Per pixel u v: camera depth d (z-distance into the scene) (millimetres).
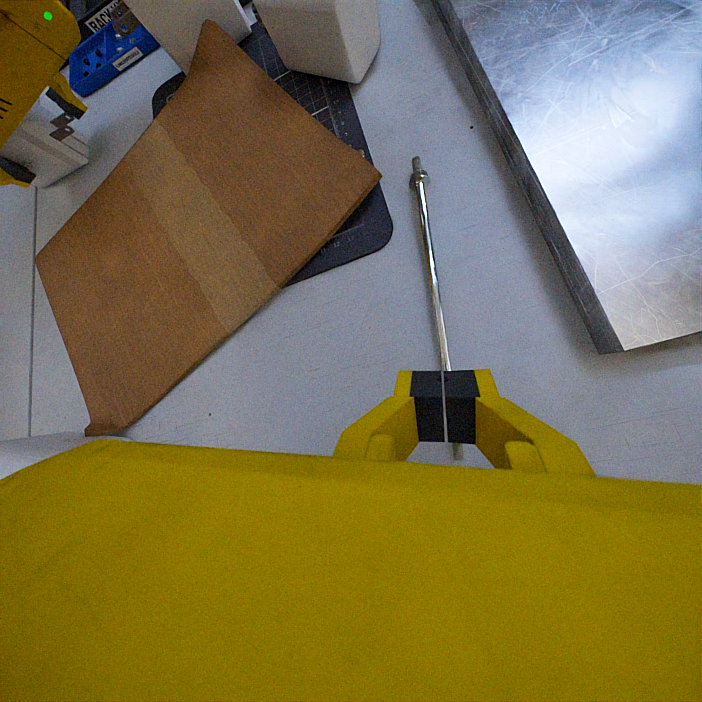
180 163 225
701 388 119
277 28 178
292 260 178
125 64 276
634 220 119
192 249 207
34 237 283
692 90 121
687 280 111
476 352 147
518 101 142
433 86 179
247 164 204
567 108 134
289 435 170
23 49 188
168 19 204
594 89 132
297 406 171
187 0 199
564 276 138
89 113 288
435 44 183
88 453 67
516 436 63
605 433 126
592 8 138
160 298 209
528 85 142
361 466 51
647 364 126
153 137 240
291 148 194
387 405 78
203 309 195
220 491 50
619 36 133
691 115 119
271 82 209
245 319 187
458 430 82
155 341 205
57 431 228
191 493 51
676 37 126
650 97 125
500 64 148
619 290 117
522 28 147
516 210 152
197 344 192
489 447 76
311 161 185
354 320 169
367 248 171
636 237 118
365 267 173
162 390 197
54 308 248
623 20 133
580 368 133
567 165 130
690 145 118
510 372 141
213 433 185
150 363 204
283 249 182
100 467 61
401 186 174
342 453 64
